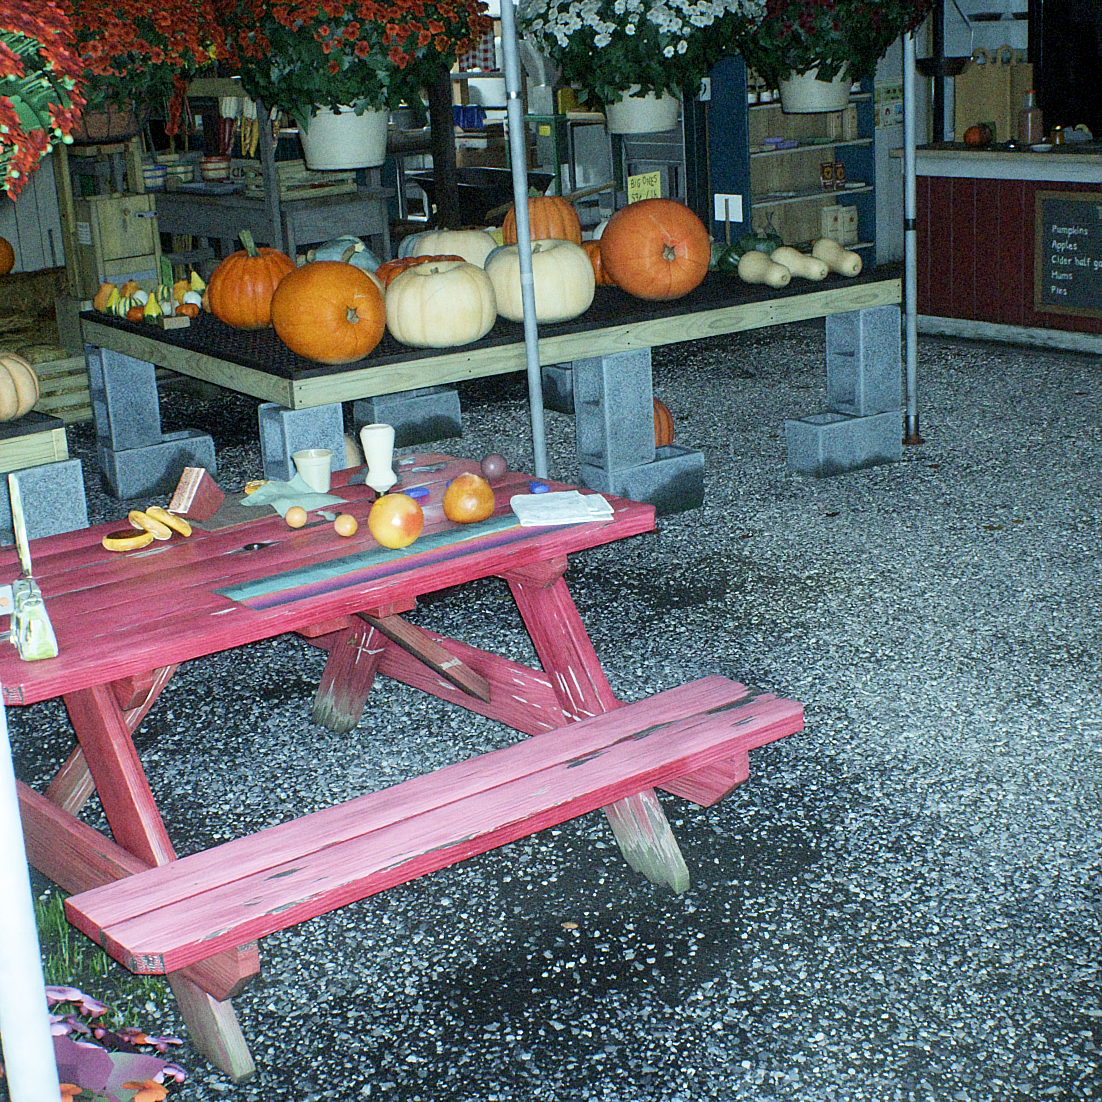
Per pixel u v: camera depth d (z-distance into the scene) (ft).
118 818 11.216
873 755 14.769
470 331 19.591
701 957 11.858
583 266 20.644
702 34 19.895
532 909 12.617
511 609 18.830
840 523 21.057
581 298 20.649
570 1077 10.633
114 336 22.875
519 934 12.291
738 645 17.366
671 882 12.670
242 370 19.888
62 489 17.376
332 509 13.632
